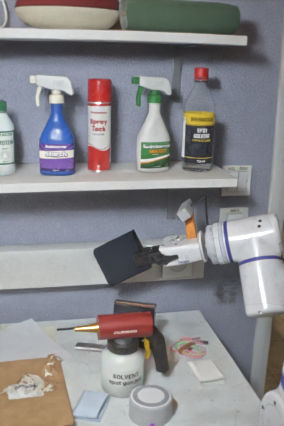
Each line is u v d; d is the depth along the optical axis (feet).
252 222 4.044
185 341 4.492
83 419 3.525
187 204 4.158
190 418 3.585
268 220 4.007
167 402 3.501
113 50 4.334
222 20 3.791
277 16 4.533
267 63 4.636
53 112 3.921
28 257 4.499
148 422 3.460
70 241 4.726
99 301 4.952
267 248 3.957
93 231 4.745
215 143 4.748
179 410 3.667
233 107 4.687
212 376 3.966
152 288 5.027
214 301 5.210
